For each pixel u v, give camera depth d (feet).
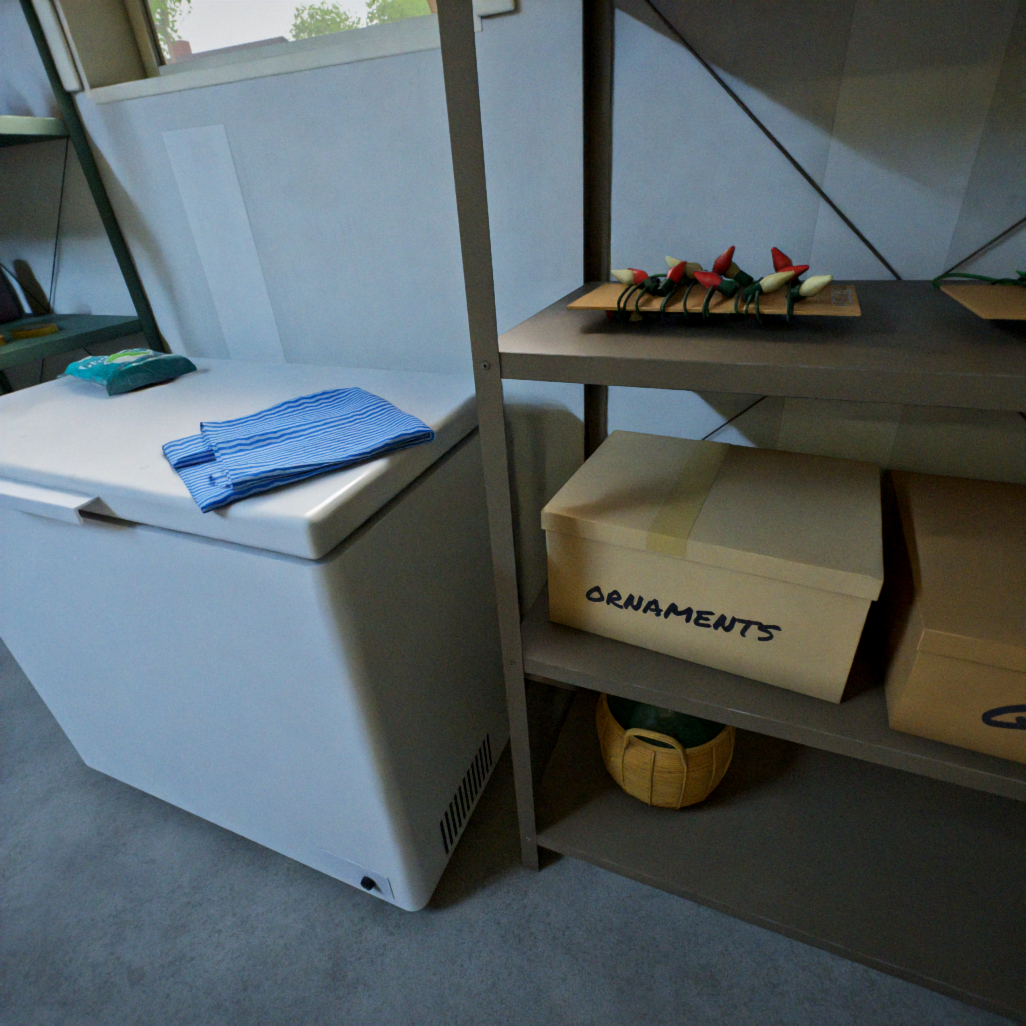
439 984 3.171
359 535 2.299
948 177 2.449
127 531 2.492
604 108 2.784
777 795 3.577
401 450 2.494
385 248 3.592
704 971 3.147
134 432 2.873
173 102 3.659
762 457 2.934
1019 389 1.500
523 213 3.179
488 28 2.822
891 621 2.519
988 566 2.274
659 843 3.368
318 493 2.169
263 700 2.773
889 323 2.011
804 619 2.273
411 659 2.796
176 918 3.546
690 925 3.341
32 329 4.144
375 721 2.590
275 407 2.882
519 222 3.210
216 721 3.096
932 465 3.013
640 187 2.904
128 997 3.208
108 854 3.922
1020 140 2.318
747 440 3.316
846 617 2.188
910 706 2.184
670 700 2.504
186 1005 3.159
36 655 3.648
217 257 4.114
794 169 2.636
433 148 3.193
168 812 4.164
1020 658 1.914
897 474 2.963
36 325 4.276
